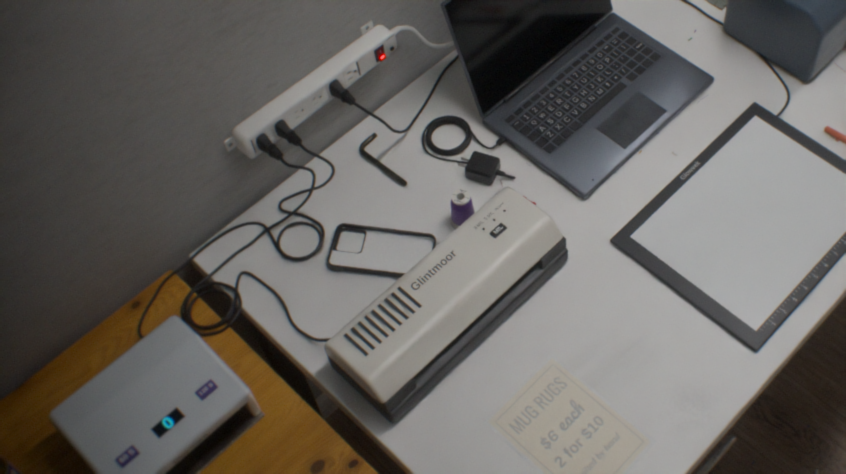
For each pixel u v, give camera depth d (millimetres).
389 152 1705
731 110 1747
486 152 1703
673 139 1714
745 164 1674
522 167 1685
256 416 1445
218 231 1640
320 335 1520
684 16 1868
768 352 1497
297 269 1583
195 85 1426
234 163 1577
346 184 1670
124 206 1454
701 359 1492
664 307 1540
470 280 1468
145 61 1336
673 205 1631
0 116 1219
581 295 1552
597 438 1427
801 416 2250
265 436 1434
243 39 1445
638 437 1427
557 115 1725
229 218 1642
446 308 1444
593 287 1560
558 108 1735
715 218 1617
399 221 1629
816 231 1602
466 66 1655
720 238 1596
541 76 1772
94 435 1343
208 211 1595
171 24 1334
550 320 1530
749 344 1497
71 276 1453
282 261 1591
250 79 1500
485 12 1644
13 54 1185
